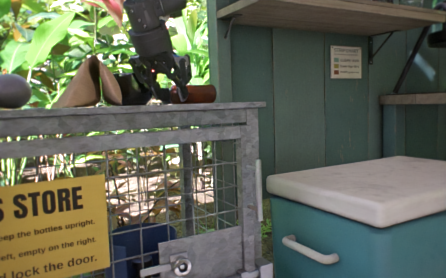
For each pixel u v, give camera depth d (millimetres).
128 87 825
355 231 757
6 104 602
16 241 566
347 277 789
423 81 1612
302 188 888
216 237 741
